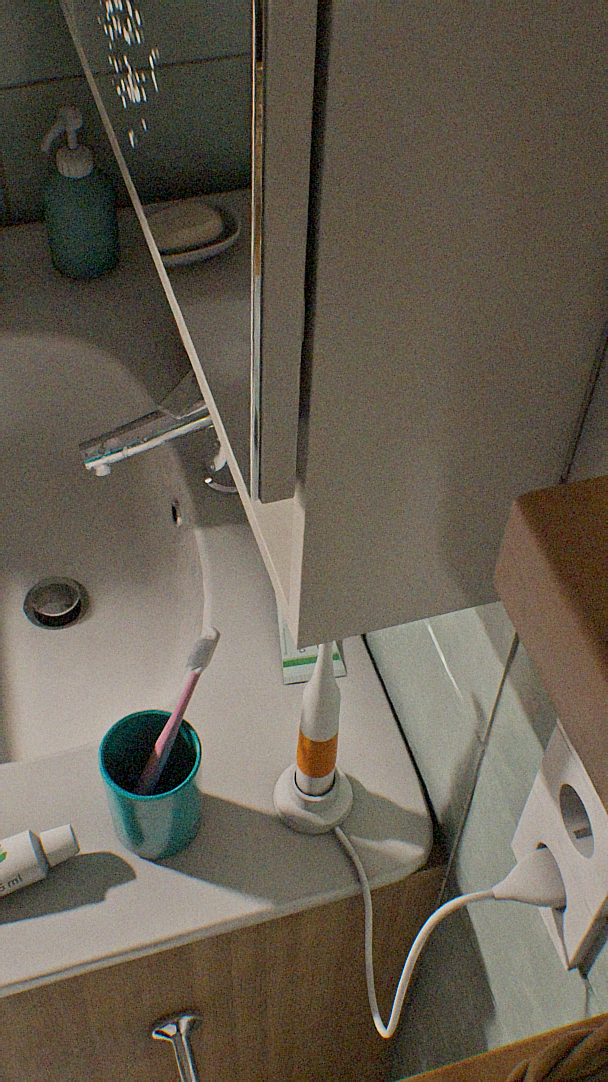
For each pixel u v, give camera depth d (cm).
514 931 83.9
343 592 63.1
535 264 49.6
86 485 130.7
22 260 133.1
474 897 71.0
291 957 100.3
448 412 54.9
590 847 67.9
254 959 98.1
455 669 84.1
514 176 45.9
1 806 94.5
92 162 124.1
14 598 122.8
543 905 71.4
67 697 115.8
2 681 116.7
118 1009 97.4
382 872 92.5
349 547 60.3
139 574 123.8
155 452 122.2
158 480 123.1
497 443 57.6
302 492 56.6
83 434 132.0
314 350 49.6
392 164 43.8
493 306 50.7
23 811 94.3
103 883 91.1
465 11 40.1
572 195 47.4
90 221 125.6
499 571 21.3
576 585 19.0
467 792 87.4
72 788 95.6
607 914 67.4
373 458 55.7
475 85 42.3
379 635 101.1
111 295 130.3
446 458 57.3
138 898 90.5
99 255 129.2
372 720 100.3
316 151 43.4
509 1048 47.0
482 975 93.4
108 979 92.2
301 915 94.1
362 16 39.1
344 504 57.6
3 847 89.1
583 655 18.7
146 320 128.1
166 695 114.4
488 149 44.6
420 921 103.0
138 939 88.6
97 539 127.0
